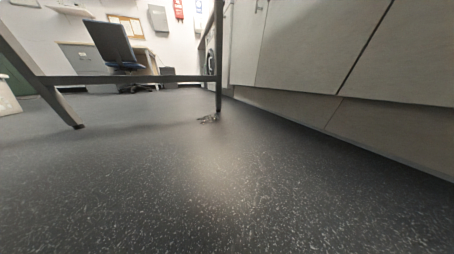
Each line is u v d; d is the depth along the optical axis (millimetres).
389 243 117
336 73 281
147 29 1847
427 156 206
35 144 311
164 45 2039
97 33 1158
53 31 1527
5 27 260
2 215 142
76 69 1439
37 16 1417
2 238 121
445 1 150
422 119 206
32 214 144
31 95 1561
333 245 117
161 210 153
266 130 398
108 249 115
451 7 147
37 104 900
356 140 301
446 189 175
